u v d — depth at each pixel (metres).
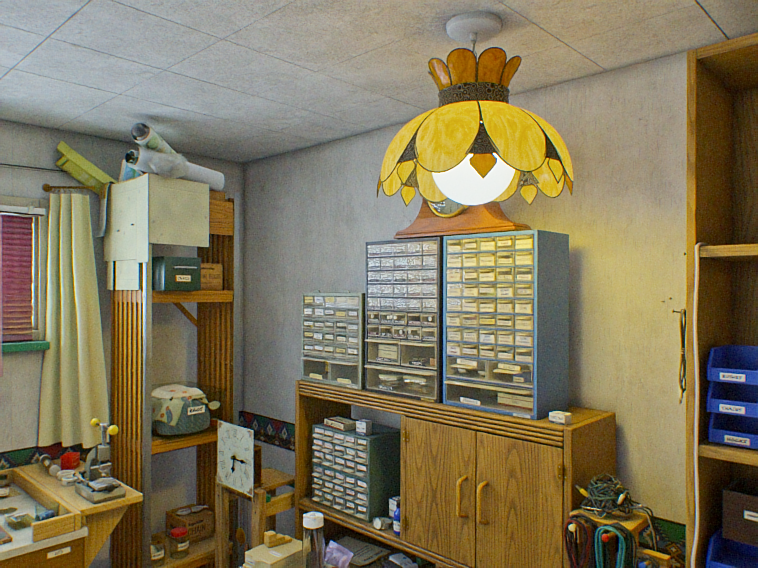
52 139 2.311
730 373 1.191
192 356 2.744
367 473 2.011
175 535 2.268
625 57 1.576
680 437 1.543
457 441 1.671
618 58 1.583
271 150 2.658
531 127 1.203
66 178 2.348
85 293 2.271
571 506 1.436
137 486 2.203
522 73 1.695
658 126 1.583
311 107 2.026
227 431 2.156
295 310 2.657
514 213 1.885
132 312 2.232
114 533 2.323
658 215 1.583
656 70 1.587
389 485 2.020
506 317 1.649
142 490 2.154
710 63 1.239
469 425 1.643
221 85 1.809
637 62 1.611
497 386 1.812
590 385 1.711
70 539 1.746
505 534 1.563
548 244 1.570
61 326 2.268
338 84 1.797
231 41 1.486
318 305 2.160
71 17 1.359
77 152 2.378
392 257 1.901
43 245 2.277
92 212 2.420
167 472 2.656
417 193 2.165
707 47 1.201
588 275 1.716
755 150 1.394
